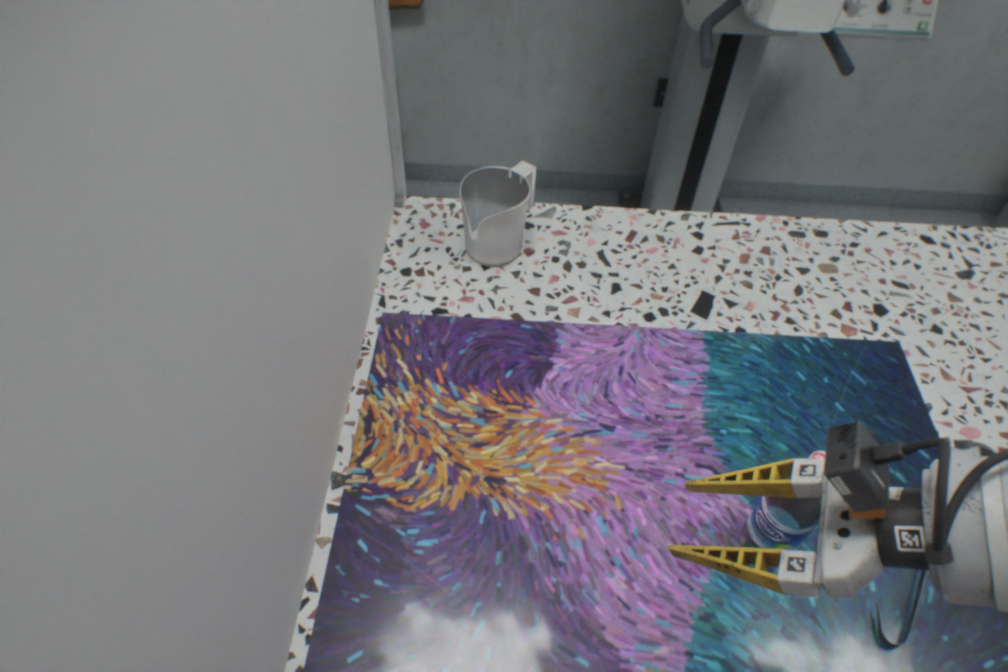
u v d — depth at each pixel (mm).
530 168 1258
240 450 657
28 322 359
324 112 871
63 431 393
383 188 1277
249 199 644
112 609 453
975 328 1228
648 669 849
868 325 1226
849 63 1629
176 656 549
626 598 904
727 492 581
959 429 1089
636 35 2312
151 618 505
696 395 1117
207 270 565
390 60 1182
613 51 2358
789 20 1508
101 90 410
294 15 739
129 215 447
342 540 945
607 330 1202
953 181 2673
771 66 2366
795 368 1158
